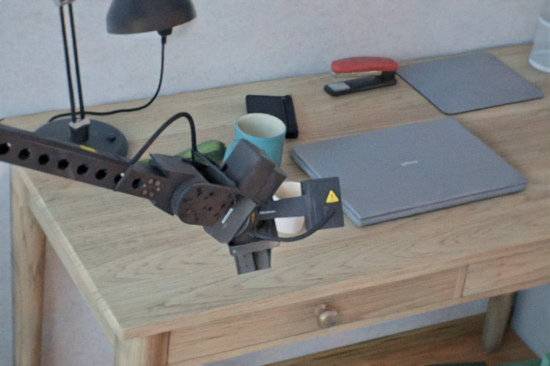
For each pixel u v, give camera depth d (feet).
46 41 7.677
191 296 6.518
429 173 7.543
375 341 10.131
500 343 10.418
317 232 7.082
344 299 6.996
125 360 6.513
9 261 8.334
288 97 8.133
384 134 7.857
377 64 8.393
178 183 5.598
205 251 6.840
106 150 7.430
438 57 8.936
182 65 8.166
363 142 7.756
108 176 5.392
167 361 6.673
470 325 10.512
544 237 7.260
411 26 8.800
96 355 9.034
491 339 10.344
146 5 6.549
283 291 6.625
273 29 8.328
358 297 7.034
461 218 7.333
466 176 7.556
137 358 6.501
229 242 6.145
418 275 6.963
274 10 8.260
